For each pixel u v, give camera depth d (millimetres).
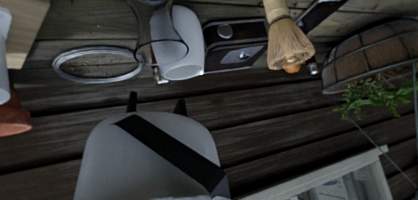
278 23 285
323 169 707
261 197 601
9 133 379
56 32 288
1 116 311
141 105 564
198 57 277
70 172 477
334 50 551
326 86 569
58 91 505
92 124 515
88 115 513
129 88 569
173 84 617
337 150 800
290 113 762
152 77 596
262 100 720
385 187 840
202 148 110
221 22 343
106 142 96
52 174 464
